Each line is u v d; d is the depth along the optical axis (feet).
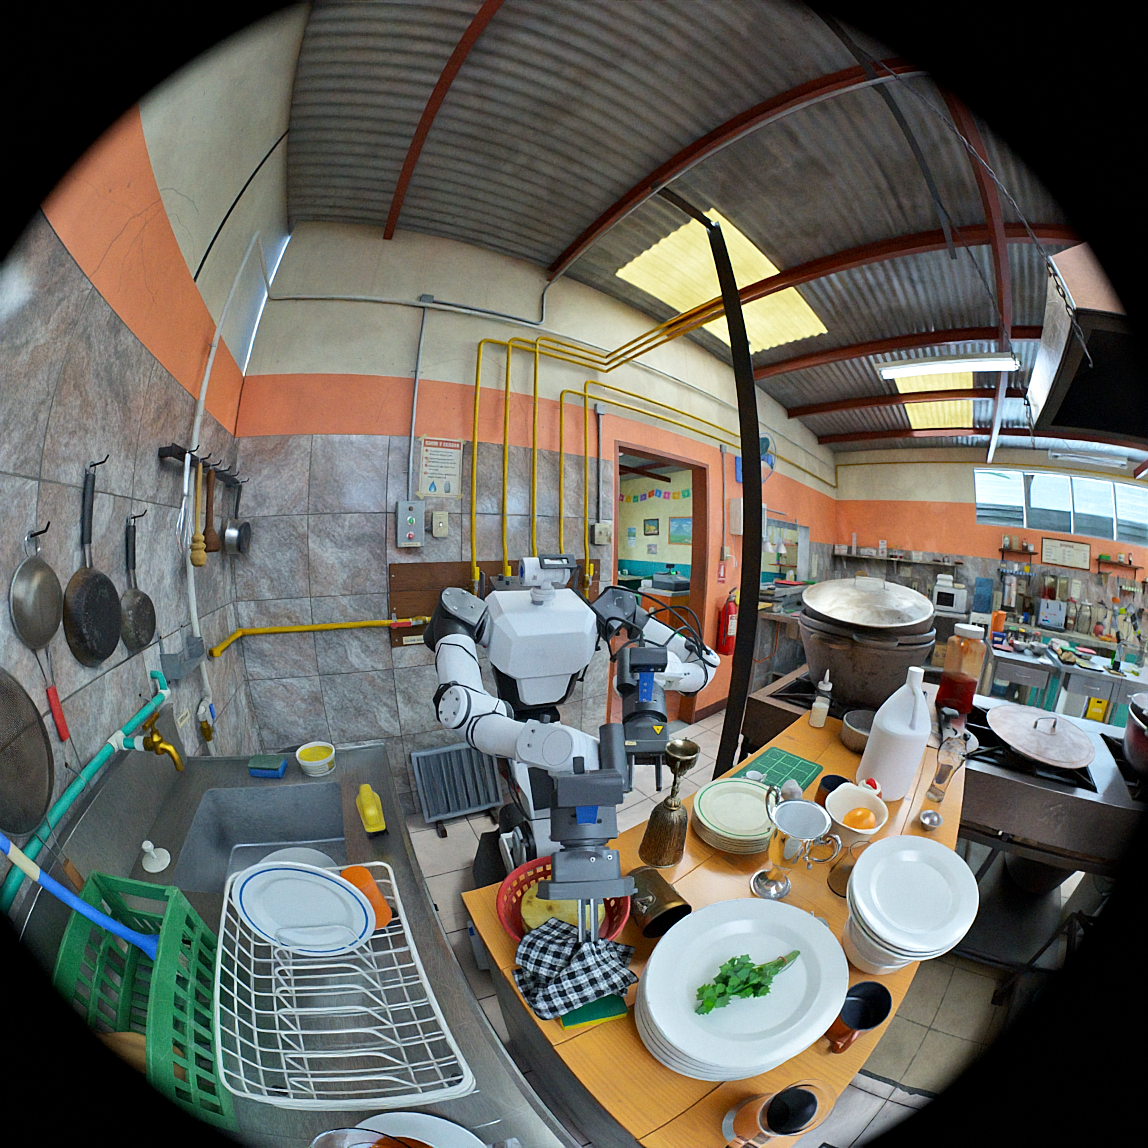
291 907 0.846
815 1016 0.386
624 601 3.118
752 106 1.134
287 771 2.260
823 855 1.431
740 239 3.885
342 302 4.008
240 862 1.657
